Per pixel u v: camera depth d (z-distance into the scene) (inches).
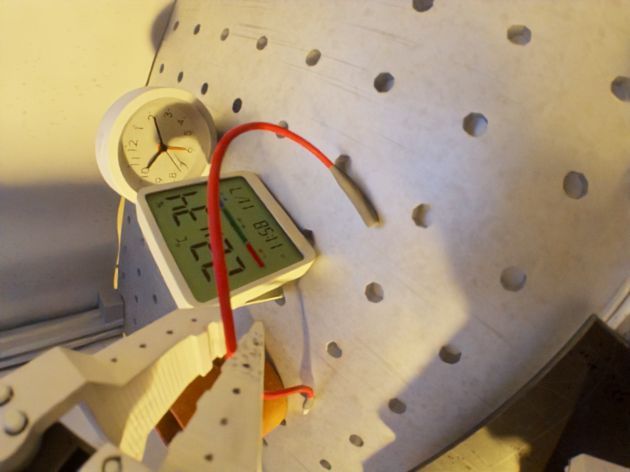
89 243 14.63
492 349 5.07
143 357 2.84
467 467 4.47
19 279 11.94
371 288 6.99
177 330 3.41
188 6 9.78
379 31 5.60
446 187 5.34
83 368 2.16
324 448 8.08
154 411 2.89
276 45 7.31
